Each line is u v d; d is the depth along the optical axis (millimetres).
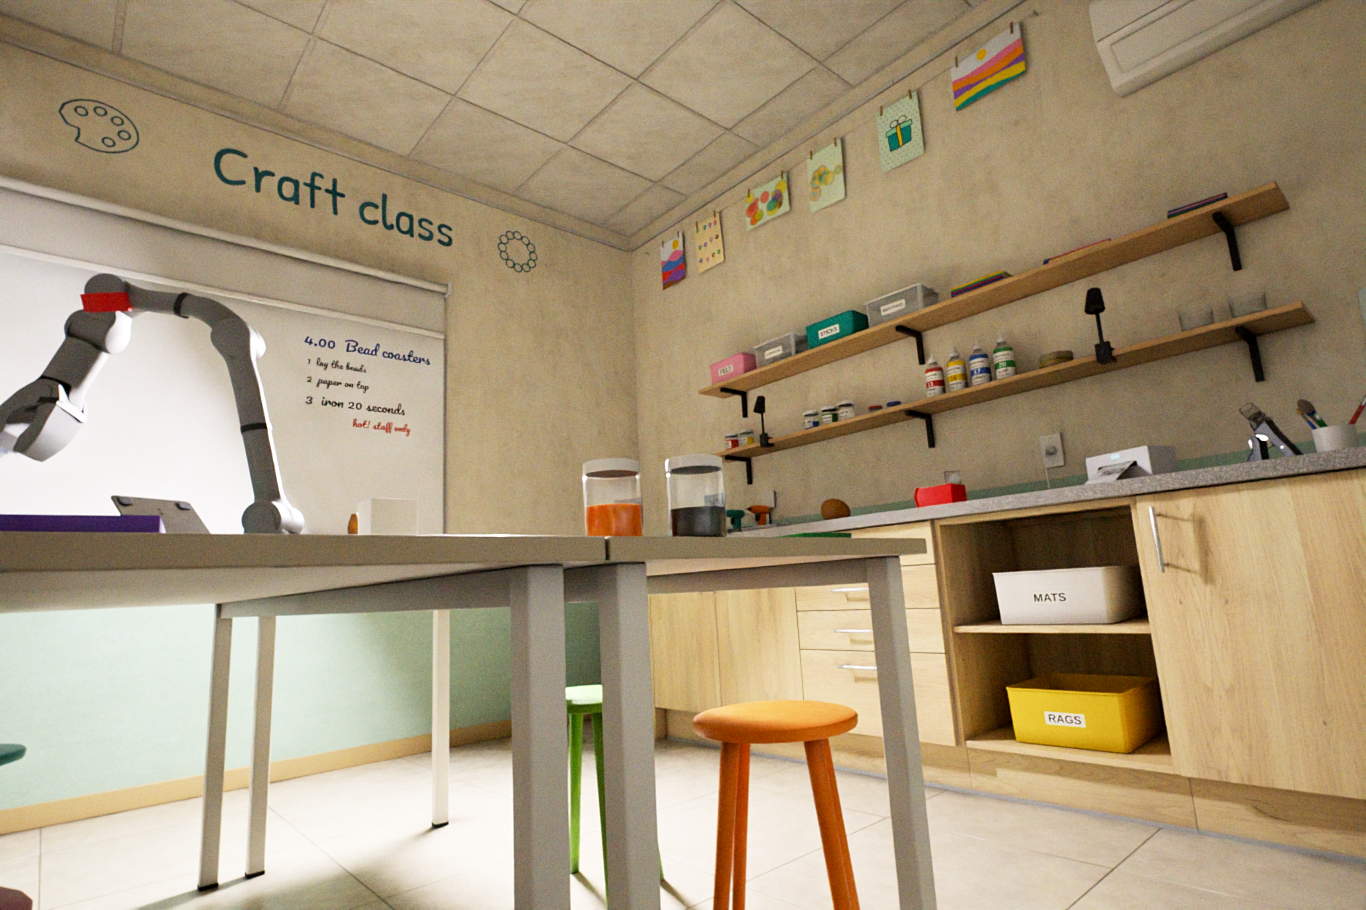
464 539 610
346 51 3012
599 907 1568
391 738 3224
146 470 2786
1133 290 2447
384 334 3507
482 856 1922
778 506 3574
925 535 2335
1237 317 2051
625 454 4397
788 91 3413
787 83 3366
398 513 1390
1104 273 2521
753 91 3407
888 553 1033
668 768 2753
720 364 3703
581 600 811
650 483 4362
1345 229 2048
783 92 3418
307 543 529
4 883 1919
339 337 3362
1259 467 1666
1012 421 2724
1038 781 2074
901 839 1024
